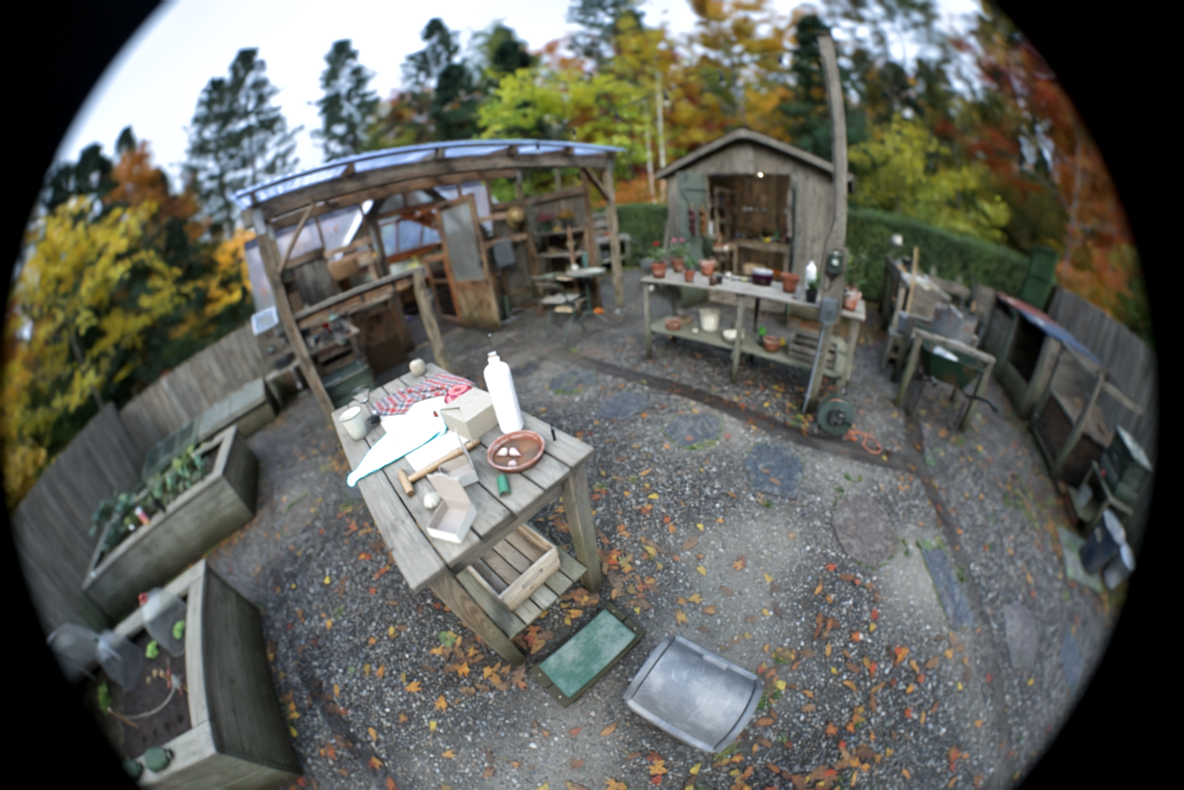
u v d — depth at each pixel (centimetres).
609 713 87.7
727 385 263.6
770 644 97.5
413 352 442.5
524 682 100.1
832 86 94.2
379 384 364.0
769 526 146.1
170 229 587.3
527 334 431.4
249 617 101.0
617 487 186.4
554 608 128.6
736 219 525.0
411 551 67.3
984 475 118.2
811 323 368.1
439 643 115.0
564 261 487.4
